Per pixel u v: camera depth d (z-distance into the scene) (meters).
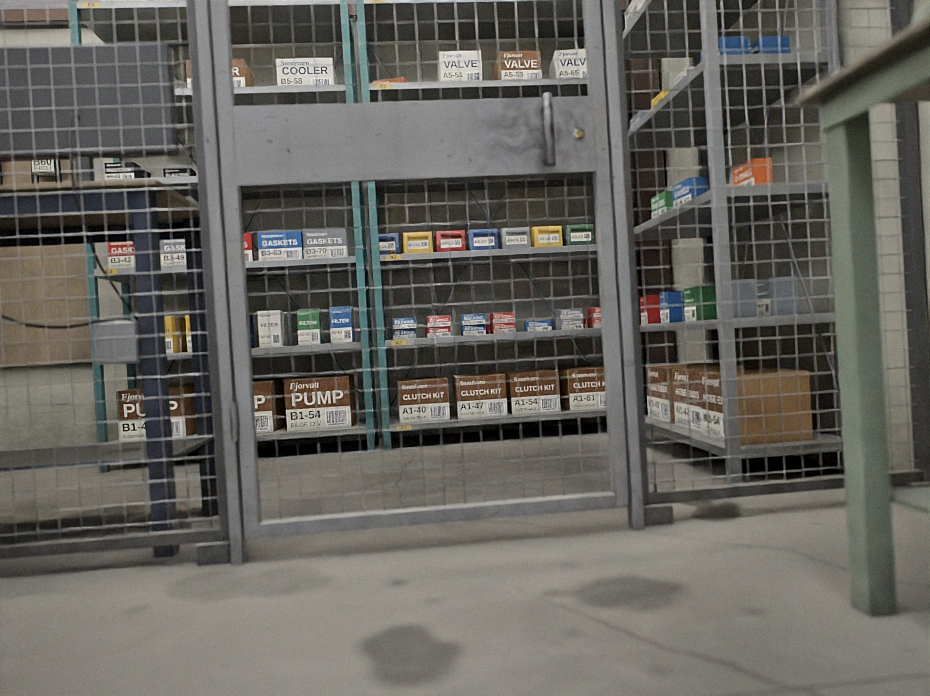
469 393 3.342
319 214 3.649
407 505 2.160
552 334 3.321
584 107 1.731
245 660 1.148
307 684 1.054
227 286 1.672
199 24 1.644
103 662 1.173
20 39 3.509
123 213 2.042
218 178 1.651
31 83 1.813
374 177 1.685
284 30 3.455
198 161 1.684
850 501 1.200
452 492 2.304
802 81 2.300
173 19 3.272
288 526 1.671
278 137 1.664
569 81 3.322
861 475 1.167
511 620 1.244
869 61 1.036
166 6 3.151
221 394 1.653
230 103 1.653
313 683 1.056
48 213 1.724
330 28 3.464
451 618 1.269
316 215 3.648
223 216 1.675
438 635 1.200
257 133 1.659
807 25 2.321
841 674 0.989
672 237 3.017
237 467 1.661
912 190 1.852
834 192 1.192
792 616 1.190
